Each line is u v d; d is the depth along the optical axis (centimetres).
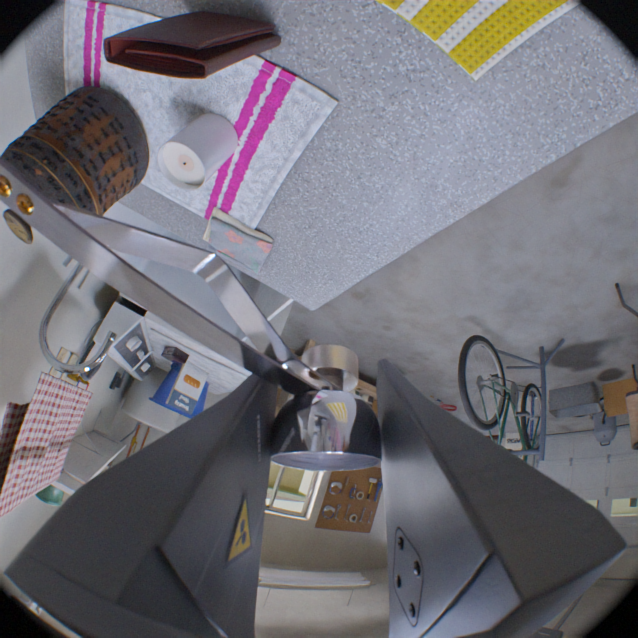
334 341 284.8
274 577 172.2
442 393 329.2
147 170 31.0
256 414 6.7
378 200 28.0
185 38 9.5
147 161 27.9
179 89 20.2
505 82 13.4
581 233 95.5
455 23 10.9
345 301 215.4
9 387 47.5
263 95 20.1
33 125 15.2
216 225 36.5
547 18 7.4
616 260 94.7
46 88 18.7
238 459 5.4
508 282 142.9
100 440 145.0
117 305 87.8
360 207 29.6
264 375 7.4
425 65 14.8
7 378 45.8
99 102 18.7
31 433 35.3
